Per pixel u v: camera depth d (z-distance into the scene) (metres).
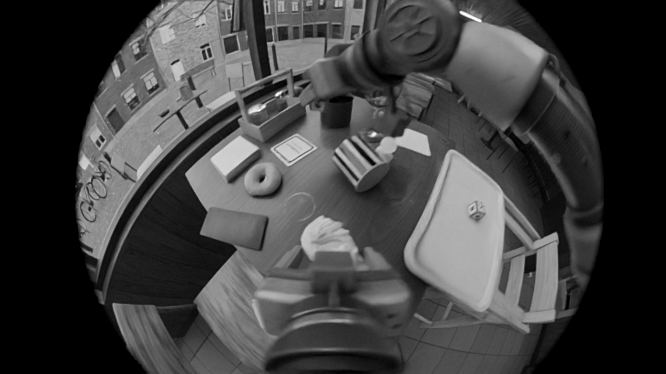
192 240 0.476
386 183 0.344
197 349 0.400
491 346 0.445
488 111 0.057
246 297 0.400
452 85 3.380
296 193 0.316
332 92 0.145
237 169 0.325
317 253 0.115
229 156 0.337
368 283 0.104
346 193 0.323
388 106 0.140
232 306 0.371
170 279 0.368
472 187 0.345
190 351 0.360
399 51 0.071
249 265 0.464
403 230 0.286
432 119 2.081
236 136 0.415
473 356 0.448
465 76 0.052
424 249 0.252
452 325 0.422
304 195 0.314
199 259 0.541
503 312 0.146
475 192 0.336
